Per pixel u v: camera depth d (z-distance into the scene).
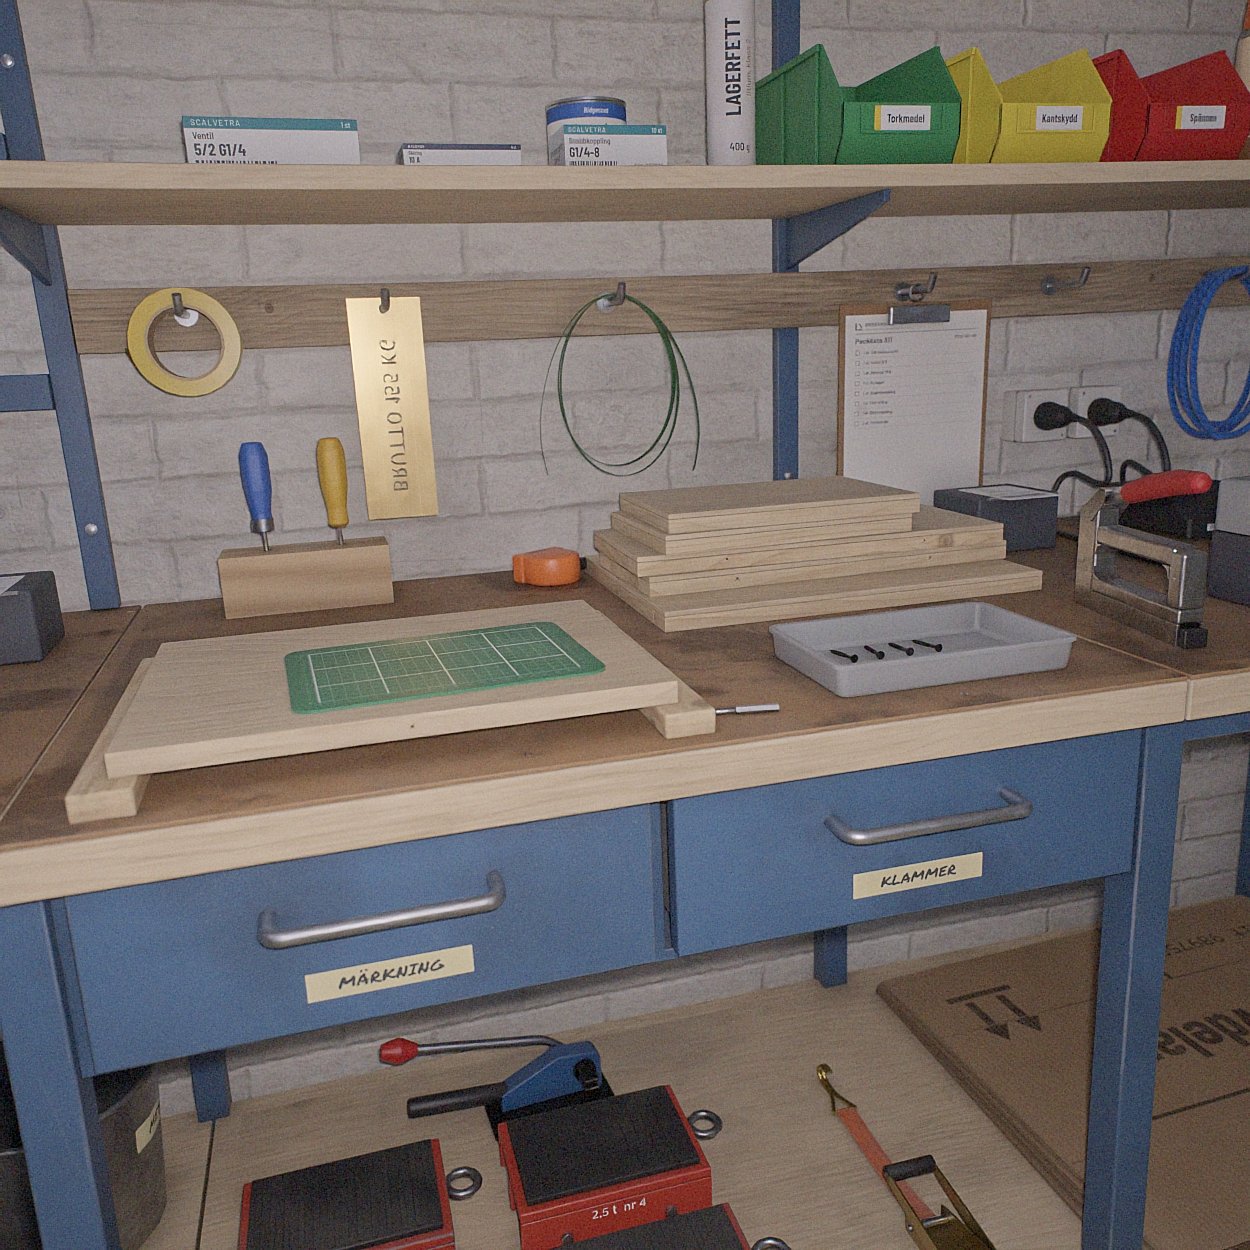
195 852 0.704
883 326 1.435
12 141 1.177
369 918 0.739
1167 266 1.577
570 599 1.264
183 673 0.891
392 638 0.973
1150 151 1.260
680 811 0.828
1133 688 0.882
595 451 1.451
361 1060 1.564
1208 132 1.264
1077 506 1.678
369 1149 1.389
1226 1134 1.313
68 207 1.076
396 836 0.738
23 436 1.263
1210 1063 1.438
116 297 1.221
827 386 1.520
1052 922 1.857
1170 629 0.980
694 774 0.790
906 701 0.860
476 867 0.793
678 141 1.387
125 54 1.205
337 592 1.268
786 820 0.856
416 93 1.292
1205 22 1.548
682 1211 1.224
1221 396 1.702
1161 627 0.993
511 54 1.311
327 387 1.340
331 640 0.975
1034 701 0.860
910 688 0.886
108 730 0.815
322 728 0.748
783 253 1.436
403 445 1.381
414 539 1.412
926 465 1.501
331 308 1.283
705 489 1.329
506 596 1.294
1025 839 0.924
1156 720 0.894
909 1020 1.575
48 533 1.294
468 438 1.401
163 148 1.235
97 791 0.698
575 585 1.338
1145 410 1.670
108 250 1.243
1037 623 0.960
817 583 1.190
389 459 1.303
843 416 1.450
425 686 0.819
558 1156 1.237
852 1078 1.480
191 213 1.145
